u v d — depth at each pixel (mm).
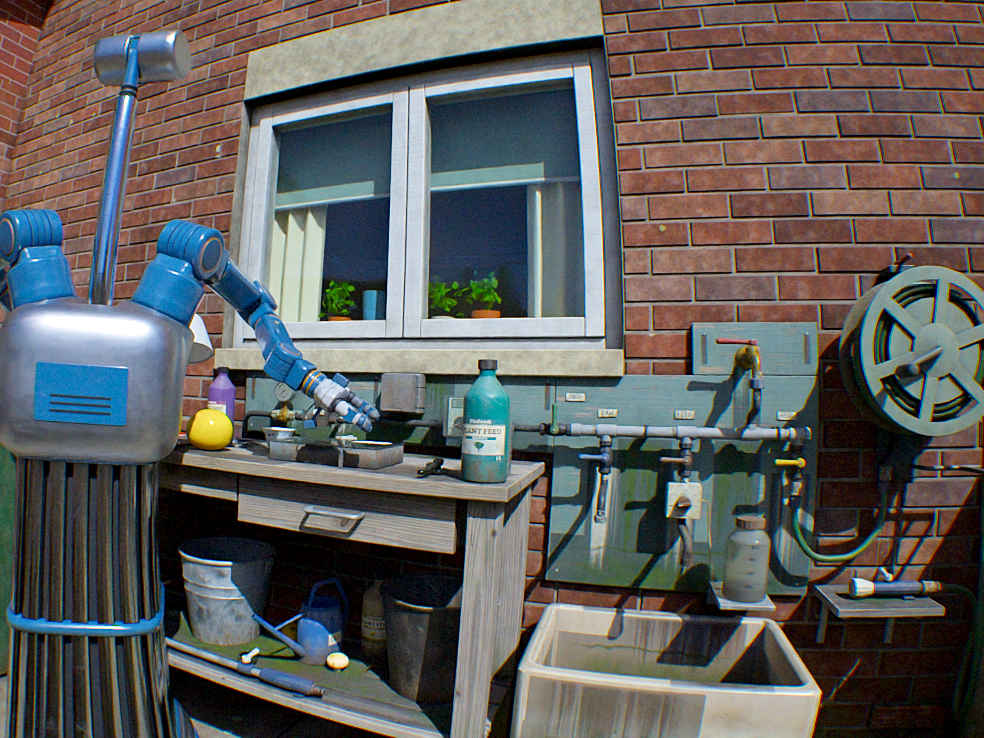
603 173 1582
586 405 1470
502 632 1351
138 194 2318
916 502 1075
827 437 1204
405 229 1830
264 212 2076
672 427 1321
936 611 876
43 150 2689
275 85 2057
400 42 1847
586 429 1406
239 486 1315
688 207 1416
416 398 1621
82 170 2512
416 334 1772
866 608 959
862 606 974
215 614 1466
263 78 2086
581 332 1559
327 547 1776
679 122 1443
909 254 1051
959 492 1022
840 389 1203
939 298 944
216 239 1216
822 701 1107
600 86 1604
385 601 1284
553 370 1499
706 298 1377
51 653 913
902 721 987
